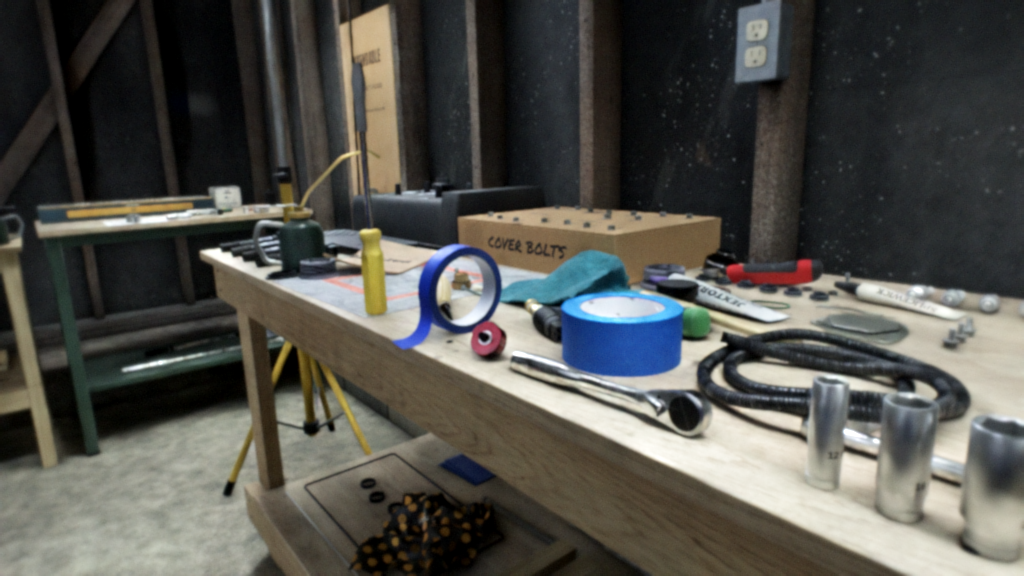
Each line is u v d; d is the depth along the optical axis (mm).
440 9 1780
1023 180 804
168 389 2703
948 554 290
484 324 588
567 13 1392
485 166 1607
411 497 1321
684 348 601
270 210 2460
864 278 978
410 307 794
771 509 331
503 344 581
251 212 2392
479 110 1568
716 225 1018
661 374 534
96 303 2907
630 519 445
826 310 722
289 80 2805
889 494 316
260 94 3132
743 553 372
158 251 3117
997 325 643
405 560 1155
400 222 1380
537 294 767
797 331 576
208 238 3254
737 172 1124
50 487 1919
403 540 1195
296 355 3055
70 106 2804
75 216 2205
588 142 1285
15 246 1890
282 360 1856
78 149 2847
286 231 1060
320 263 994
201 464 2035
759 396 426
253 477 1940
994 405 451
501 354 601
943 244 887
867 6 917
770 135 973
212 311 3203
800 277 819
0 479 1979
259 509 1399
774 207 989
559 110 1462
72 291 2914
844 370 515
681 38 1172
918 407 317
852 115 954
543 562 1068
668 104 1219
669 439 414
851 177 969
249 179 3341
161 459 2078
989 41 810
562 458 496
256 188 3189
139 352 2487
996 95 812
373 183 2106
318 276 995
